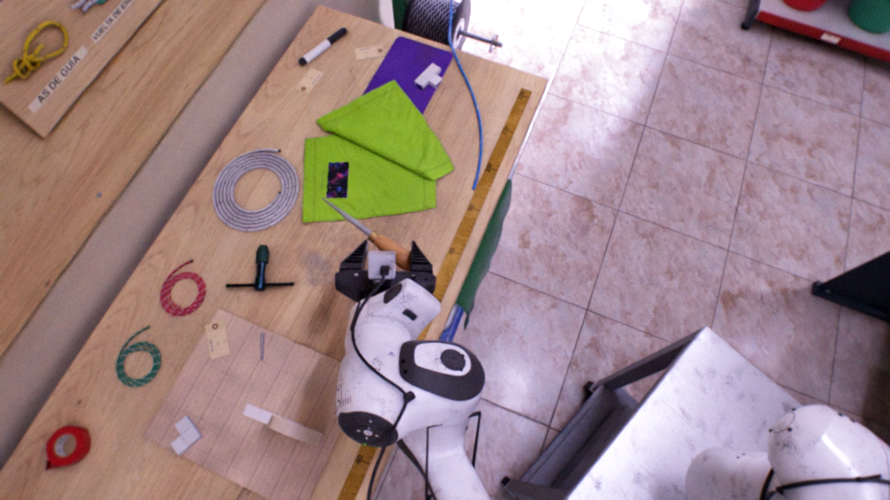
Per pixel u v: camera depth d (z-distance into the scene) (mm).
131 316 919
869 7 2113
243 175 1033
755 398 927
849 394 1719
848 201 2008
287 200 1007
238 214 999
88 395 865
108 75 751
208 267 957
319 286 945
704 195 2010
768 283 1871
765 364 1757
